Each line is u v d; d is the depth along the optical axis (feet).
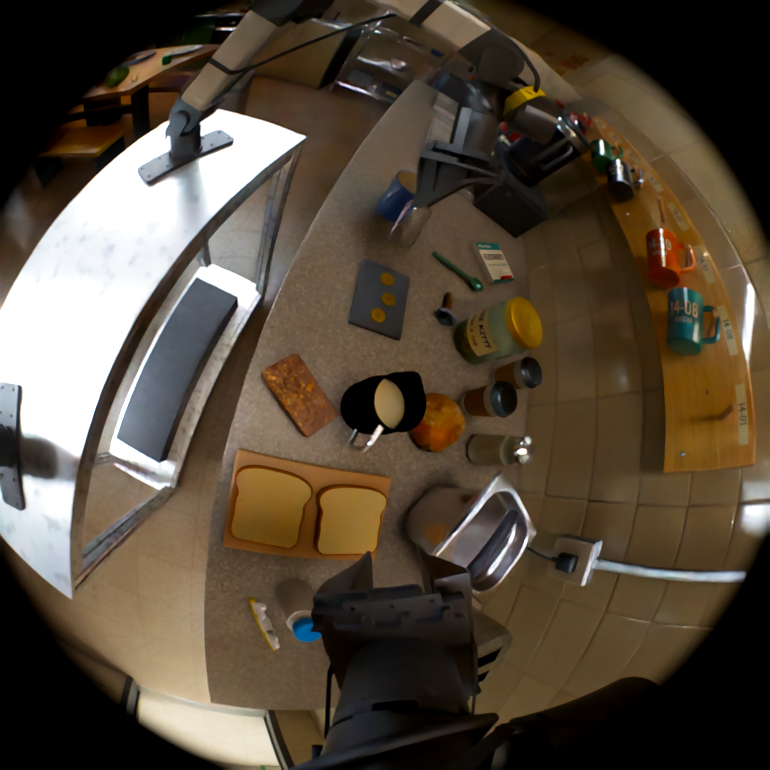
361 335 1.501
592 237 1.733
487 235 2.224
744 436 0.435
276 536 1.068
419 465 1.547
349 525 1.224
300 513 1.135
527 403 2.080
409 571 1.420
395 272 1.635
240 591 1.004
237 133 1.155
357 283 1.514
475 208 2.241
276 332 1.299
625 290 1.421
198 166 1.036
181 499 3.193
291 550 1.121
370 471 1.413
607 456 1.337
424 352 1.670
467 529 1.579
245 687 0.802
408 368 1.603
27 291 0.507
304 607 0.919
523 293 2.313
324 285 1.444
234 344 3.559
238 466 1.089
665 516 0.818
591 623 0.873
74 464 0.651
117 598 2.120
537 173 1.751
